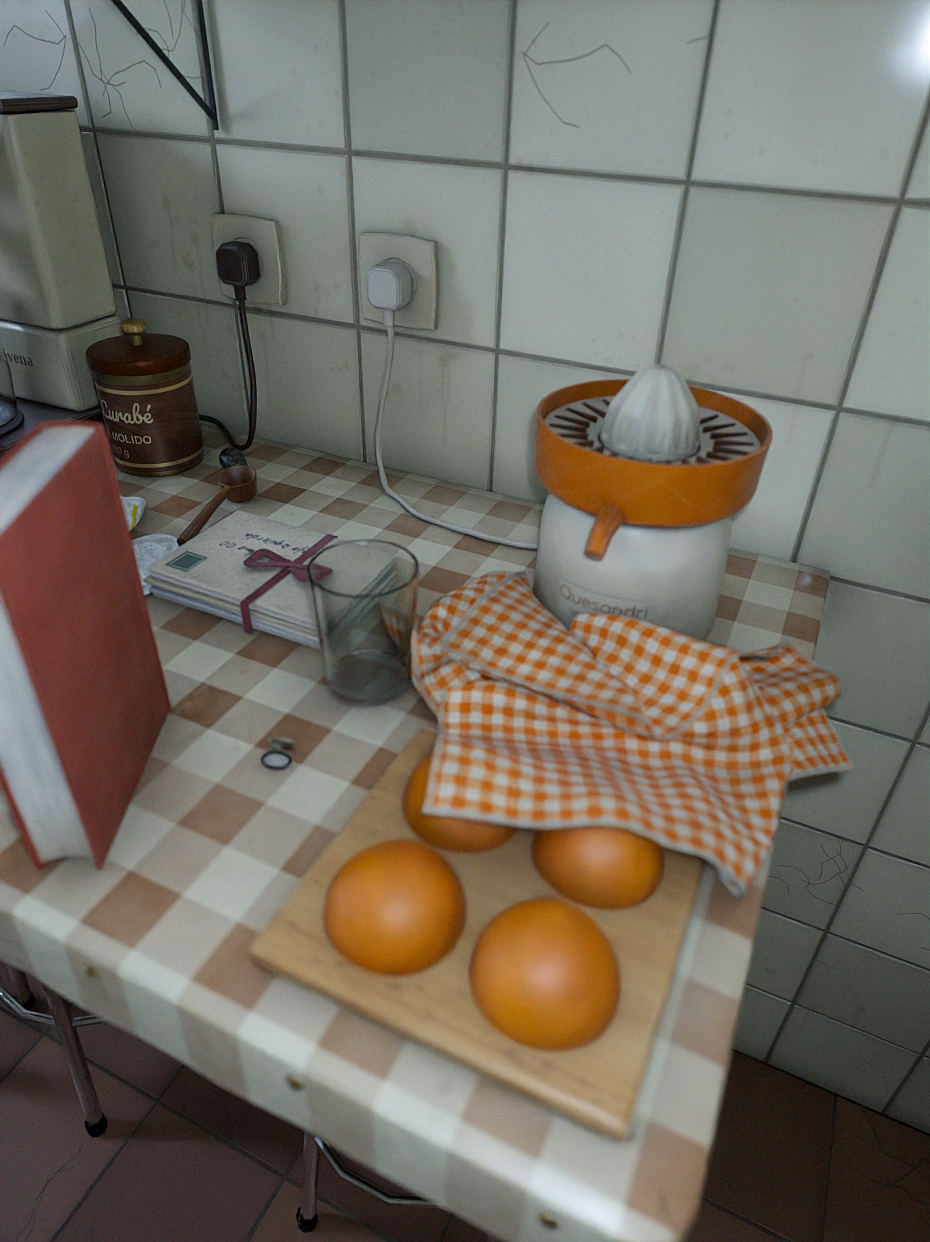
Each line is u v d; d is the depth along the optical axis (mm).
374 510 796
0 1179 988
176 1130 1038
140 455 826
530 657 540
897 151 560
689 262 651
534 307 723
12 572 349
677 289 665
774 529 733
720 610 671
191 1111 1056
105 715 447
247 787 498
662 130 612
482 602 580
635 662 548
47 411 874
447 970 388
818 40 547
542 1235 344
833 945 960
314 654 608
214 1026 383
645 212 645
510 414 787
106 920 421
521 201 682
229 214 799
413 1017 369
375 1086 358
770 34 556
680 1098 357
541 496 819
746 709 512
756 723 515
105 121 812
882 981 956
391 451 869
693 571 564
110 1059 1107
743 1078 1110
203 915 425
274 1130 1041
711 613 608
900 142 556
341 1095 360
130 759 484
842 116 563
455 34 638
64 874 443
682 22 574
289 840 466
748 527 743
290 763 509
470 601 622
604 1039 363
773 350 658
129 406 797
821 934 959
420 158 701
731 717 507
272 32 698
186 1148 1021
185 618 640
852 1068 1056
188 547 677
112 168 837
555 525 587
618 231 661
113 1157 1011
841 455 676
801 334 643
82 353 848
